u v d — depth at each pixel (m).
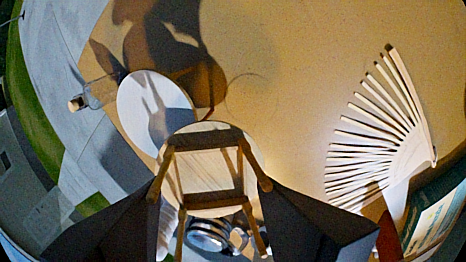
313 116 0.199
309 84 0.184
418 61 0.128
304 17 0.153
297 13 0.153
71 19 1.010
